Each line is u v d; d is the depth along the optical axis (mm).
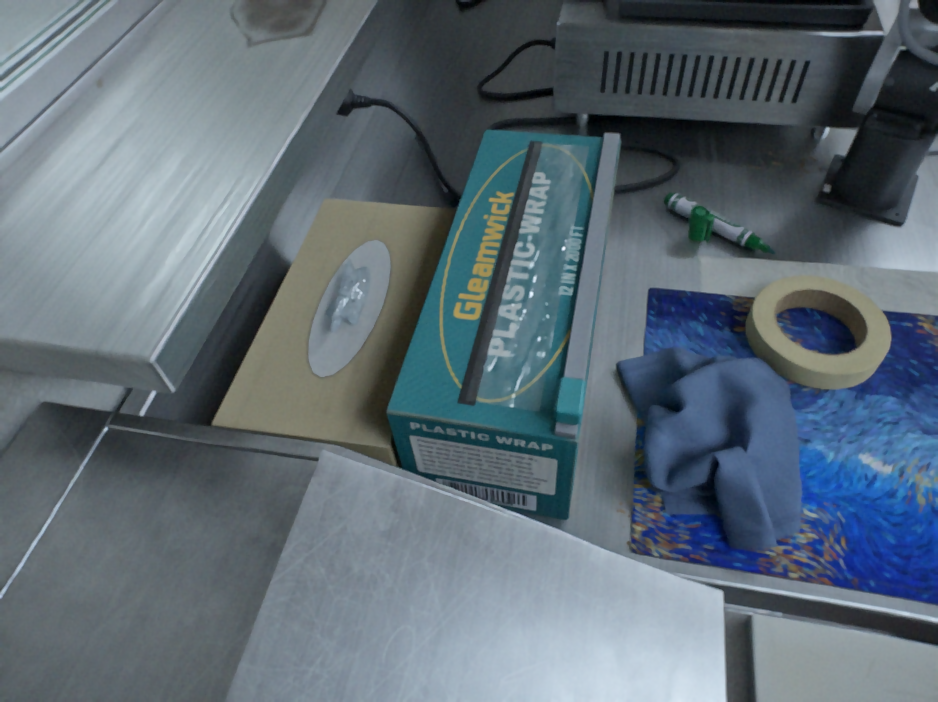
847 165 689
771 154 771
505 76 917
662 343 607
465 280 508
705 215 671
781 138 790
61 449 392
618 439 548
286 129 438
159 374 329
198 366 549
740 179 747
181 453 385
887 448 527
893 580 463
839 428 541
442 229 622
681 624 378
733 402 531
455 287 504
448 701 314
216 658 313
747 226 699
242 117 450
